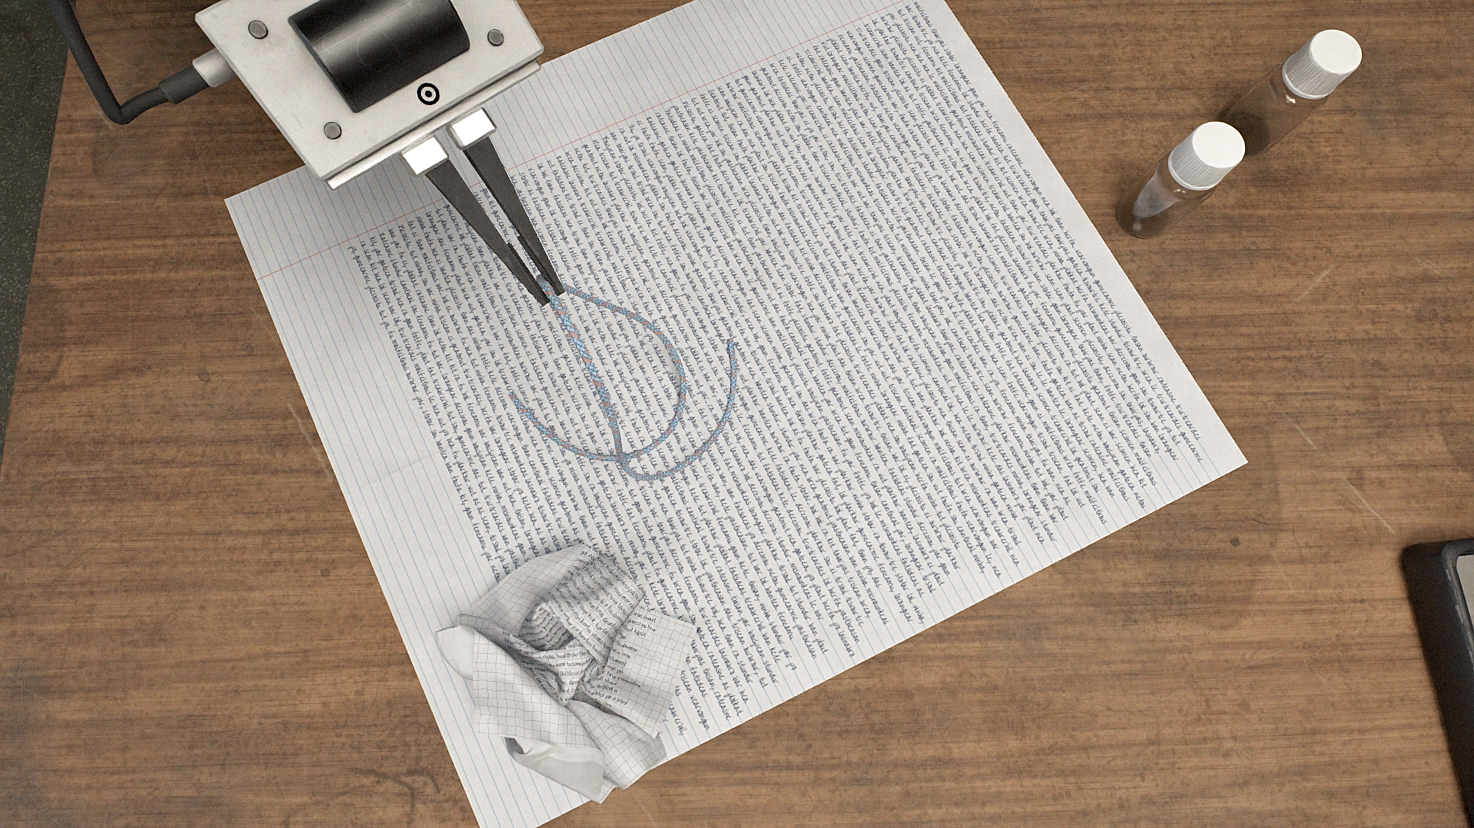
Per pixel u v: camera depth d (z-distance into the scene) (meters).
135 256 0.553
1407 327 0.535
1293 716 0.483
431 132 0.338
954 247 0.549
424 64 0.310
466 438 0.524
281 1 0.293
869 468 0.517
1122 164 0.562
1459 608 0.463
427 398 0.529
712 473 0.517
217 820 0.476
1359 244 0.548
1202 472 0.515
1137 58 0.580
